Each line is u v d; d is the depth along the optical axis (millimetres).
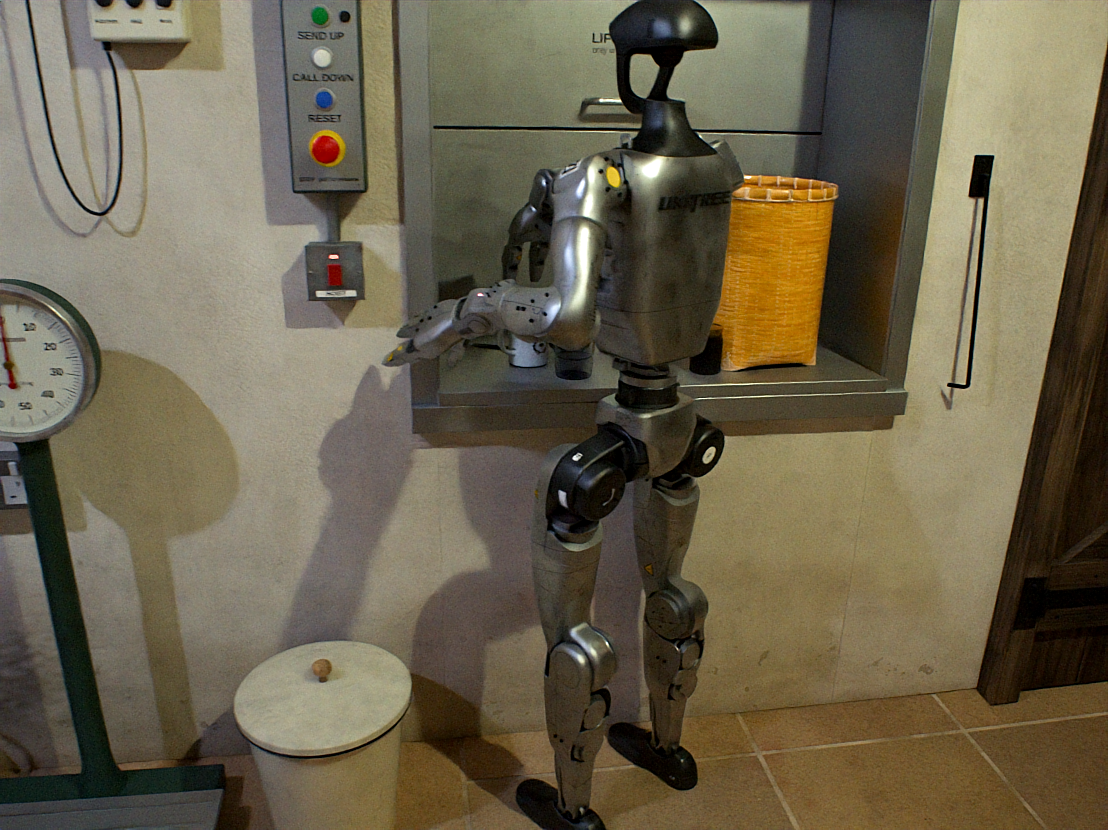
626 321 1219
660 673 1590
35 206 1317
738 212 1537
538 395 1510
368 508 1565
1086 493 1758
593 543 1352
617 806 1598
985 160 1515
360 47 1268
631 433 1298
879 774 1681
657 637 1576
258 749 1375
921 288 1585
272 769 1374
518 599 1673
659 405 1311
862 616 1811
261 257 1394
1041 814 1583
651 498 1493
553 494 1308
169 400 1447
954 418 1686
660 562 1528
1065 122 1520
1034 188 1553
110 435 1451
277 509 1539
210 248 1378
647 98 1253
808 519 1712
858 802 1613
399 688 1456
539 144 1743
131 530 1512
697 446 1409
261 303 1418
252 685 1450
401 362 1333
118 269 1366
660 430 1303
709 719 1826
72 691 1434
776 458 1656
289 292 1419
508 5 1650
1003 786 1651
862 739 1775
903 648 1856
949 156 1510
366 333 1460
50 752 1633
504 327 1209
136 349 1412
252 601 1591
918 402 1662
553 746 1474
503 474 1582
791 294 1575
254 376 1456
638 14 1144
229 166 1342
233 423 1477
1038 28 1458
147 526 1514
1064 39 1471
